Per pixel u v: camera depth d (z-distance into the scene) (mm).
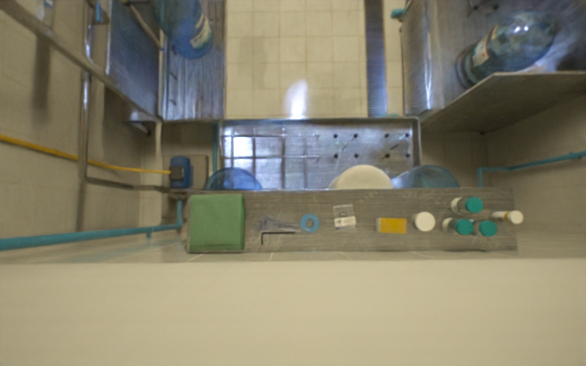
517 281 551
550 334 310
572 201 1778
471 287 510
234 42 2591
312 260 821
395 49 2587
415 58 2217
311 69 2573
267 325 343
